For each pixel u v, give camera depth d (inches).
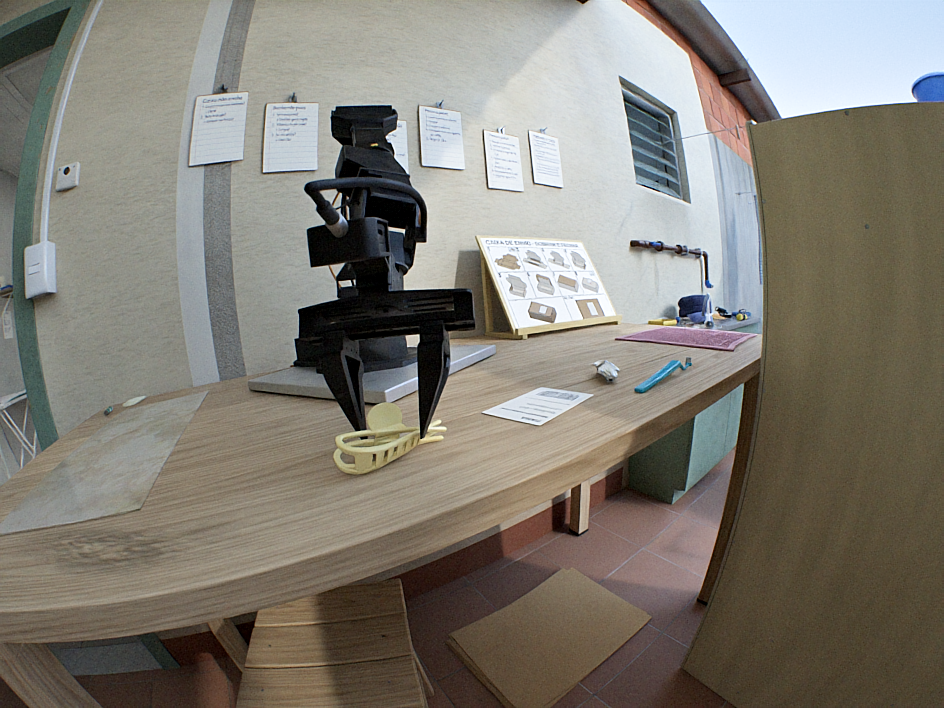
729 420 64.53
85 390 20.25
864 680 10.19
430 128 35.68
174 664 24.54
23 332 14.82
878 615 11.11
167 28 16.13
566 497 57.60
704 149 73.39
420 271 38.46
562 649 33.31
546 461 10.86
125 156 18.77
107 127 16.48
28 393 15.67
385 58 30.97
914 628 8.15
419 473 10.66
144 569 5.33
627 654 31.49
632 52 54.21
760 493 21.13
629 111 86.02
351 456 12.04
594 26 47.53
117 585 4.53
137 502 7.91
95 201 18.02
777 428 19.75
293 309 31.70
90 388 20.59
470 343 36.88
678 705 23.31
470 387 20.07
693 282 73.07
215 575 5.76
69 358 18.88
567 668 30.59
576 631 35.65
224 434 14.51
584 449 11.40
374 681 16.21
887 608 10.63
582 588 42.66
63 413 18.73
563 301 41.89
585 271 46.05
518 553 52.30
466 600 43.19
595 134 50.41
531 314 38.75
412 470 10.87
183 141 22.01
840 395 15.40
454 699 28.14
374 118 16.88
